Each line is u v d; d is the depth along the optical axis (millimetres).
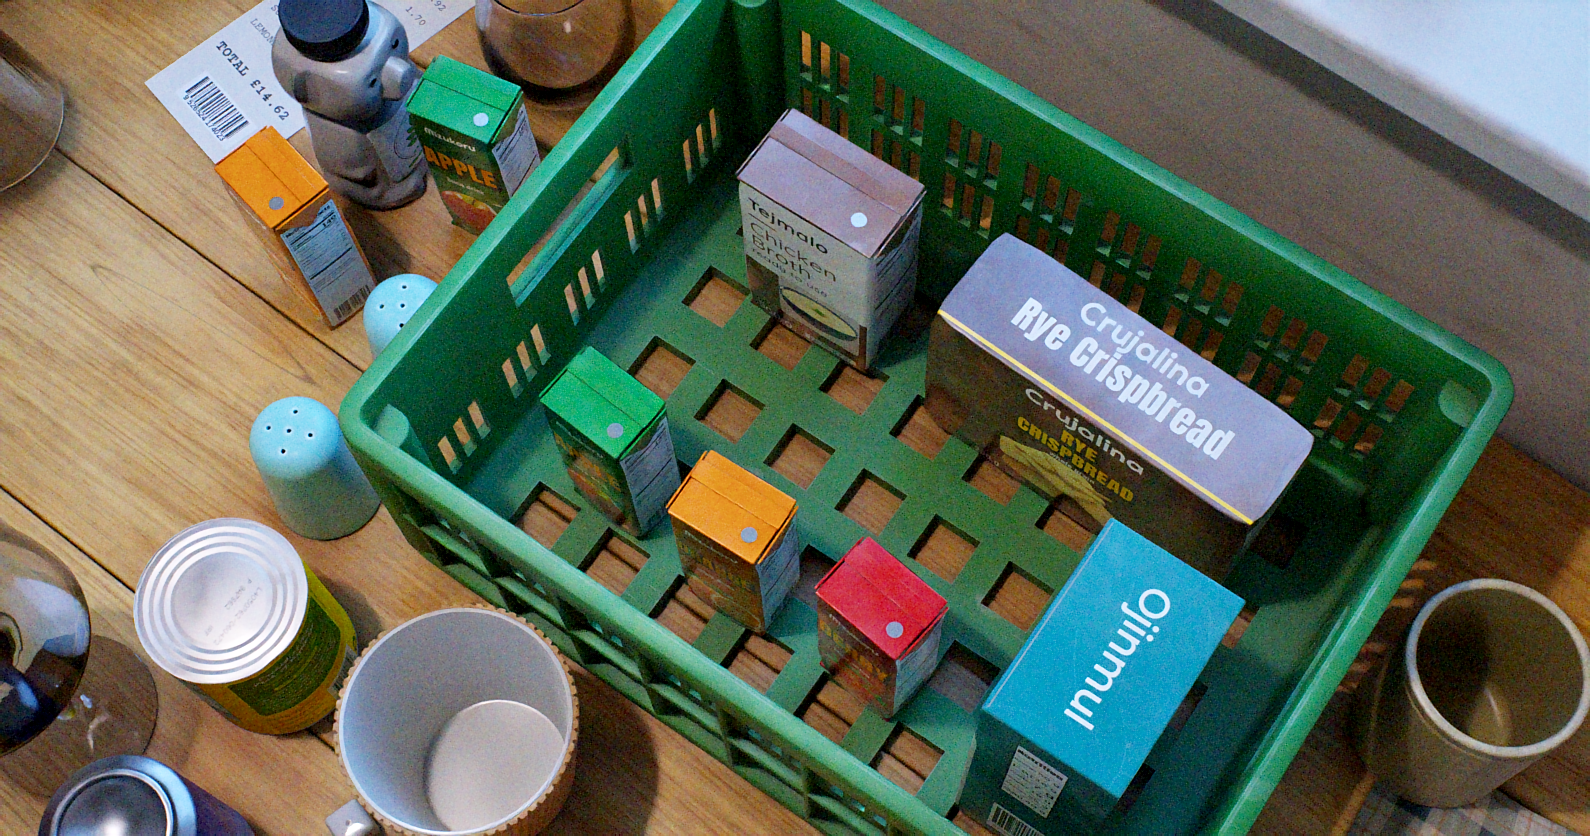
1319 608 955
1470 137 808
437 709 936
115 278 1045
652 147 948
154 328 1034
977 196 974
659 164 968
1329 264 848
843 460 987
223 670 862
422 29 1098
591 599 799
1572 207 802
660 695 909
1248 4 831
